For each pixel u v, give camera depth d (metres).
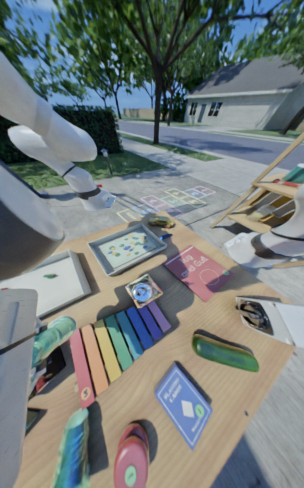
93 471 0.172
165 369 0.243
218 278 0.370
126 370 0.240
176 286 0.359
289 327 0.207
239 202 1.023
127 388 0.225
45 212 0.074
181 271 0.383
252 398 0.221
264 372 0.243
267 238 0.319
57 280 0.360
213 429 0.198
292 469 0.483
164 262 0.404
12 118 0.253
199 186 2.339
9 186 0.059
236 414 0.208
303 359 0.704
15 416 0.097
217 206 1.850
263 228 1.064
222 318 0.306
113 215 1.621
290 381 0.644
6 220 0.050
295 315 0.219
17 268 0.062
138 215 1.636
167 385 0.218
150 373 0.238
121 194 2.035
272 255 0.318
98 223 1.499
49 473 0.171
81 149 0.351
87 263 0.405
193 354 0.259
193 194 2.101
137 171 2.811
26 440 0.187
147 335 0.265
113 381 0.230
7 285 0.346
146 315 0.291
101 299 0.329
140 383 0.229
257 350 0.266
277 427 0.547
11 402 0.099
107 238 0.459
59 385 0.225
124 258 0.413
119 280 0.368
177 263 0.403
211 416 0.206
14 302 0.142
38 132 0.286
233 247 0.433
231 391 0.226
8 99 0.222
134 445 0.172
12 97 0.222
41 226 0.066
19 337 0.129
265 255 0.332
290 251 0.283
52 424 0.197
